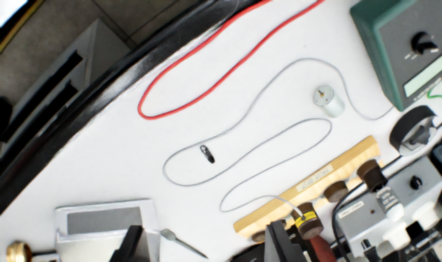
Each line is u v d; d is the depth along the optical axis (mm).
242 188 416
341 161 429
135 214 347
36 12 765
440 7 223
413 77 287
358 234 522
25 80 923
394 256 670
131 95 254
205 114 299
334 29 267
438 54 273
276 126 345
